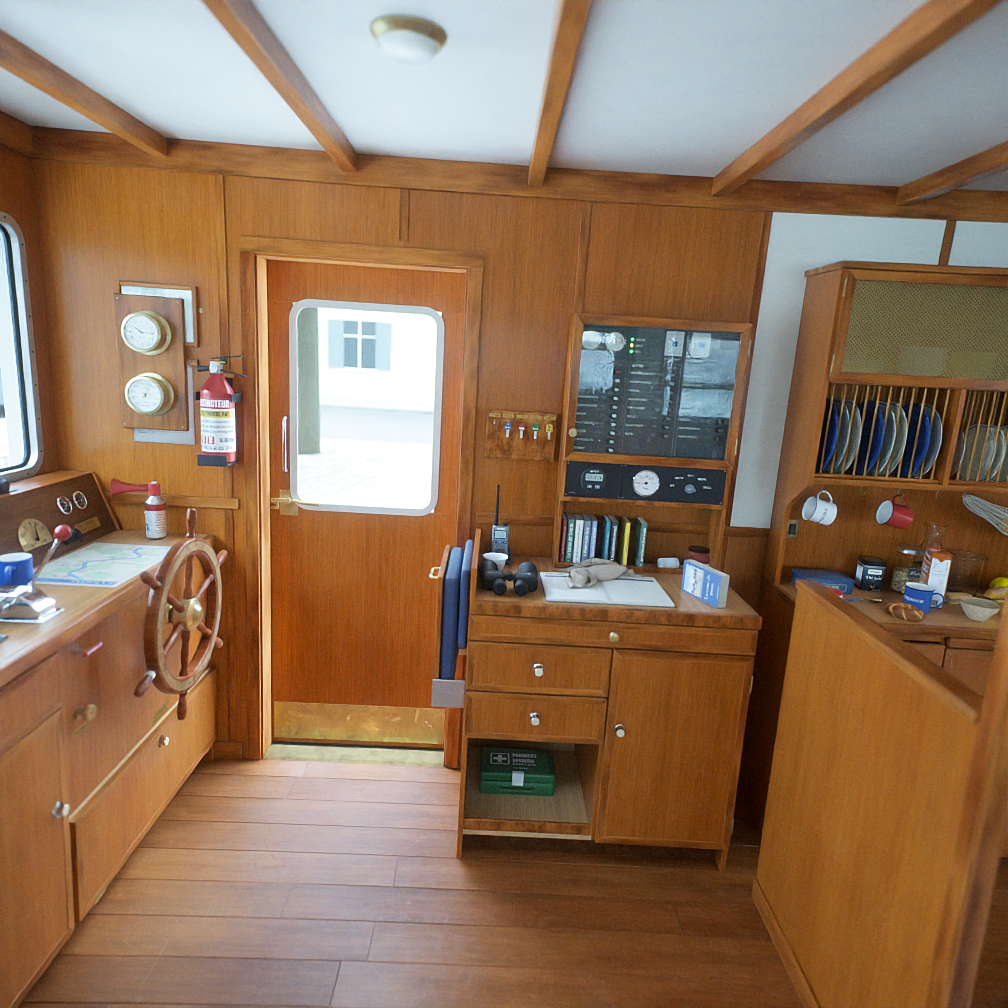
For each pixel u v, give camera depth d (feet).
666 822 7.533
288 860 7.504
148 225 7.898
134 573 7.039
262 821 8.079
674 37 4.571
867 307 7.279
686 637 7.097
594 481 8.062
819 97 5.259
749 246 8.001
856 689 5.600
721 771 7.413
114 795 6.652
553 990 6.182
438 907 6.993
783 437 8.391
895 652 5.060
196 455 8.437
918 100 5.421
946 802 4.505
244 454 8.400
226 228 7.909
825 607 6.080
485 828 7.597
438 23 4.570
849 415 7.902
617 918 6.999
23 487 7.383
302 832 7.934
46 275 8.000
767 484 8.577
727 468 7.983
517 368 8.257
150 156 7.692
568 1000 6.099
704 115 5.926
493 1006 6.001
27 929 5.520
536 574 7.519
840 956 5.682
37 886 5.597
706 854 7.873
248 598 8.777
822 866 6.014
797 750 6.559
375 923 6.763
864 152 6.706
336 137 6.725
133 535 8.359
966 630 7.314
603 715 7.264
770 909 6.947
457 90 5.686
